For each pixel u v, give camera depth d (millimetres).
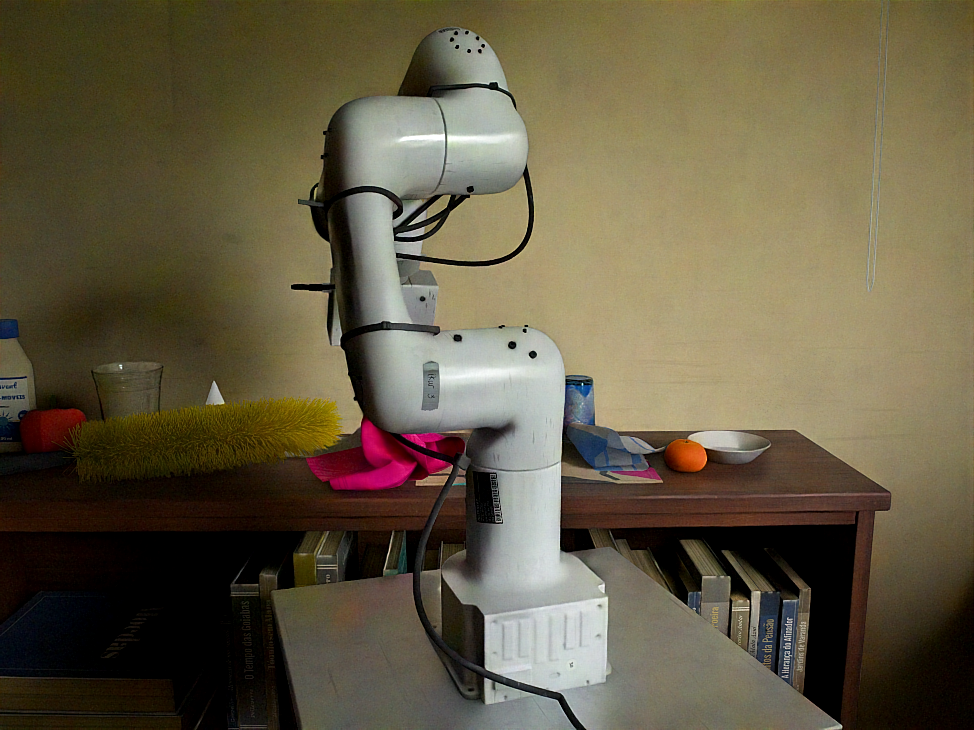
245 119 1247
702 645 760
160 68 1233
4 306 1286
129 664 1103
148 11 1220
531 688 644
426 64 751
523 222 1277
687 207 1277
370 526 1025
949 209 1282
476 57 741
